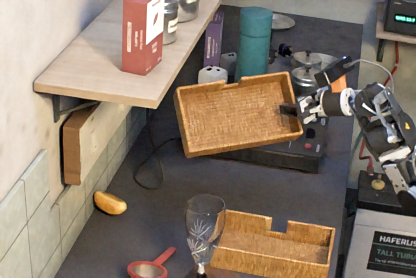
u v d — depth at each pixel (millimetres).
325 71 1515
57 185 1542
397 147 1572
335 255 1684
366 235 2657
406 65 2974
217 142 1643
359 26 2888
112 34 1522
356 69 2542
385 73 3009
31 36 1288
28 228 1383
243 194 1871
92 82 1334
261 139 1607
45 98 1402
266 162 1966
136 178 1892
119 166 1941
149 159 1983
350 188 3289
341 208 1842
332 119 2228
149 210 1792
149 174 1923
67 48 1453
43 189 1431
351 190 3293
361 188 2653
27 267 1404
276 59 2568
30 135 1359
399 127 1507
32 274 1435
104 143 1651
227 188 1890
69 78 1343
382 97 1509
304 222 1786
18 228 1334
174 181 1903
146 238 1700
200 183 1902
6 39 1190
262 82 1681
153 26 1348
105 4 1655
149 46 1352
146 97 1296
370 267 2717
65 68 1377
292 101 1641
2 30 1170
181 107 1595
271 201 1852
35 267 1447
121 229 1723
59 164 1535
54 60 1404
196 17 1625
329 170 1988
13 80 1246
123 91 1310
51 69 1371
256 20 2146
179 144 2057
